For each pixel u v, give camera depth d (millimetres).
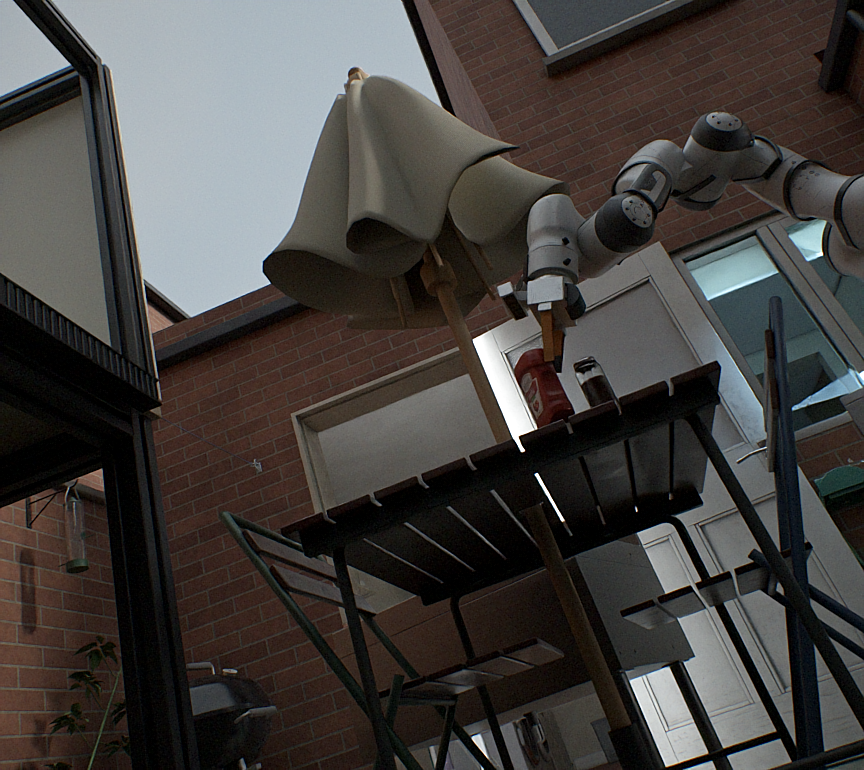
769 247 3249
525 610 1809
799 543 1076
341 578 1128
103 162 1238
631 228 1235
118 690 2829
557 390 1183
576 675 1700
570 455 1089
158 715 791
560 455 1092
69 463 970
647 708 2547
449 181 1516
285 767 2848
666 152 1465
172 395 3752
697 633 2563
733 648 2489
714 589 1195
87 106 1314
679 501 1622
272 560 3224
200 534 3373
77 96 1399
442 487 1120
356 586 3307
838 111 3408
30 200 1305
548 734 6751
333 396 3494
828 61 3332
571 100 3863
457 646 1879
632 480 1456
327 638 3015
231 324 3739
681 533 1575
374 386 3480
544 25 4116
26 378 795
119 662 2901
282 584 1244
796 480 1111
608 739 7402
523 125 3879
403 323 1698
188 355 3795
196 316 3931
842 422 2860
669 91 3716
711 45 3767
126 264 1125
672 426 1223
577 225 1333
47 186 1310
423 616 1956
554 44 3994
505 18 4251
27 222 1281
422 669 1914
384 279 1773
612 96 3801
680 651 2051
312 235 1611
